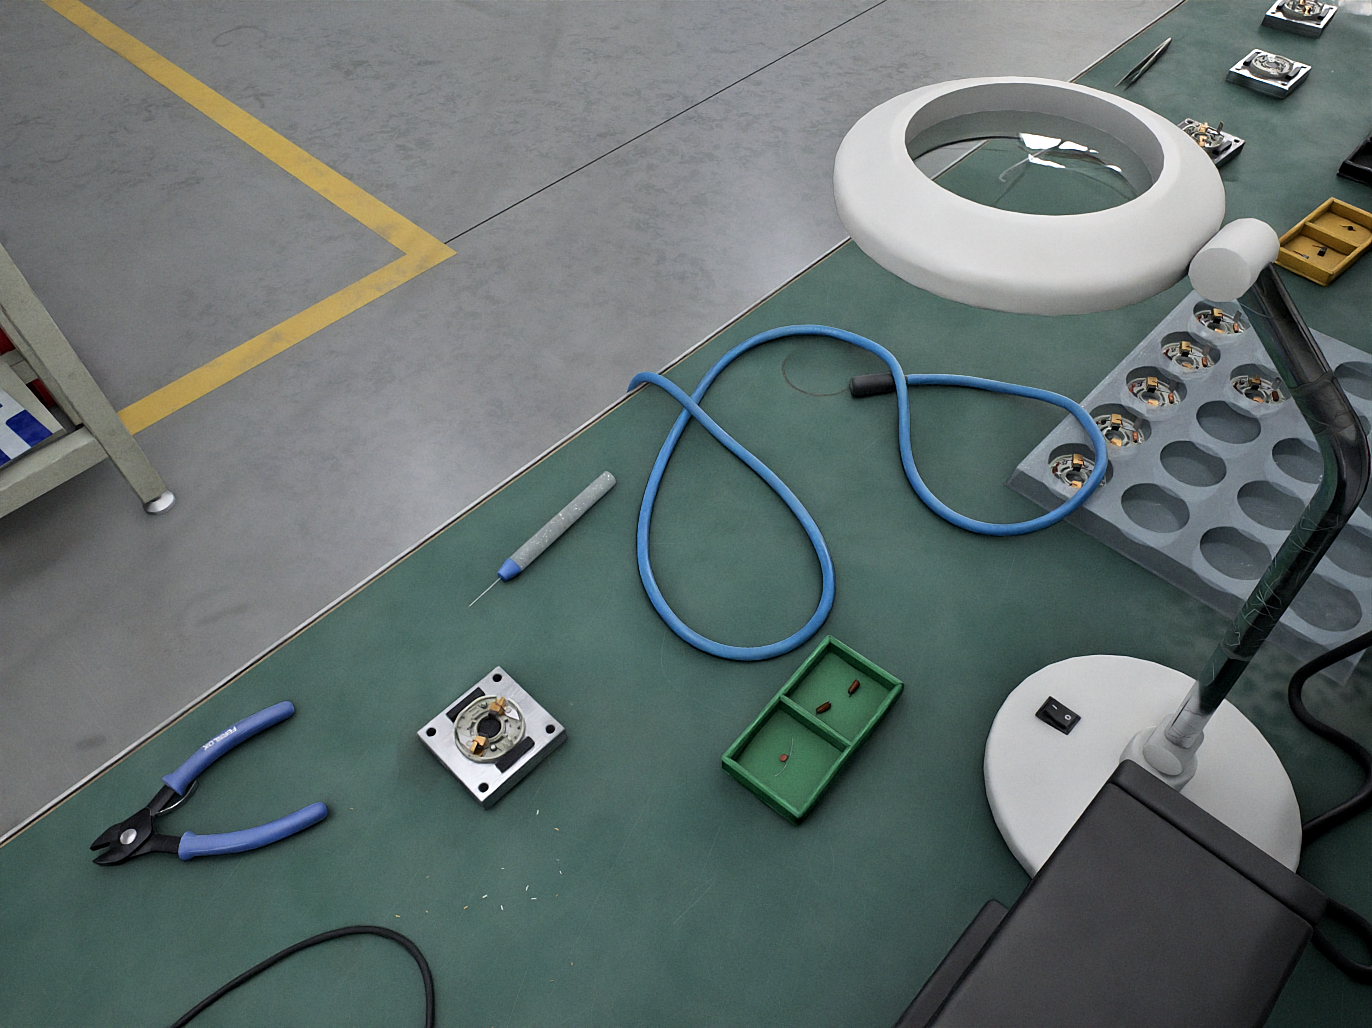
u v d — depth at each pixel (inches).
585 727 22.03
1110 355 29.45
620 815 20.71
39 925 19.55
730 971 18.70
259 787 21.30
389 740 21.94
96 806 21.11
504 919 19.41
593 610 24.03
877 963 18.73
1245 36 42.06
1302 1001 18.13
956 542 25.10
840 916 19.29
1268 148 36.45
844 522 25.60
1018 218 12.46
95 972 18.96
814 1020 18.13
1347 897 19.30
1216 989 11.13
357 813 20.87
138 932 19.42
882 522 25.57
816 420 28.00
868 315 30.89
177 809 21.03
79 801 21.19
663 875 19.89
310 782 21.35
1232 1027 10.88
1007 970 11.30
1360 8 43.47
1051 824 19.56
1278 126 37.40
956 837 20.24
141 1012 18.48
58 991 18.75
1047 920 11.65
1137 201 12.61
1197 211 12.80
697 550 25.13
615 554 25.11
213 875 20.10
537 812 20.78
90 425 59.54
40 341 54.72
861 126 14.54
